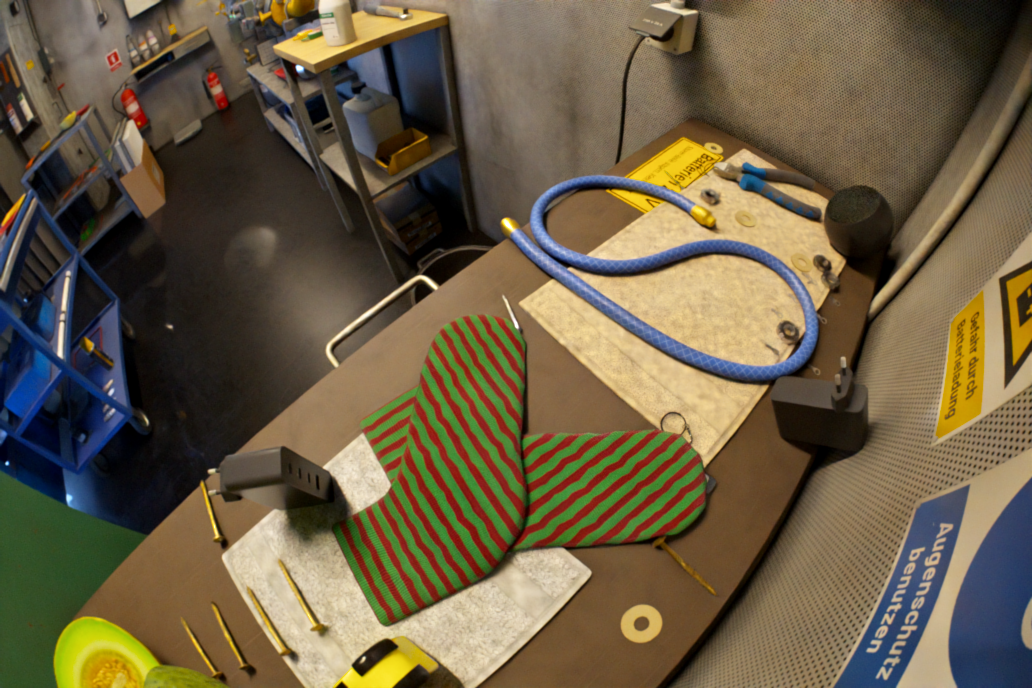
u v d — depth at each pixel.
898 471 0.198
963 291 0.234
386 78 1.355
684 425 0.341
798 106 0.555
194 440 1.004
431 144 1.330
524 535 0.275
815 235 0.508
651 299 0.429
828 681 0.108
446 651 0.220
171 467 0.923
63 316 0.680
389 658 0.175
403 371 0.371
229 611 0.204
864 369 0.387
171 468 0.921
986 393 0.147
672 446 0.322
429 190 1.782
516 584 0.258
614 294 0.432
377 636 0.220
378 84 1.504
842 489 0.260
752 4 0.494
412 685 0.162
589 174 1.014
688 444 0.322
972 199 0.279
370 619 0.228
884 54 0.401
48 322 0.634
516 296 0.431
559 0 0.722
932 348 0.248
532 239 0.484
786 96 0.559
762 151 0.655
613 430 0.345
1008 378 0.131
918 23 0.334
